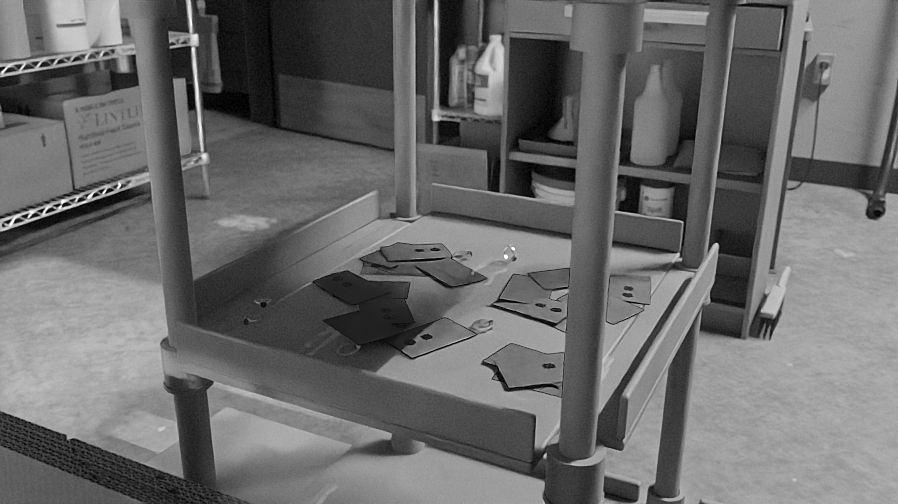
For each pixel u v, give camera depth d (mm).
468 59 3402
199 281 855
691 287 850
